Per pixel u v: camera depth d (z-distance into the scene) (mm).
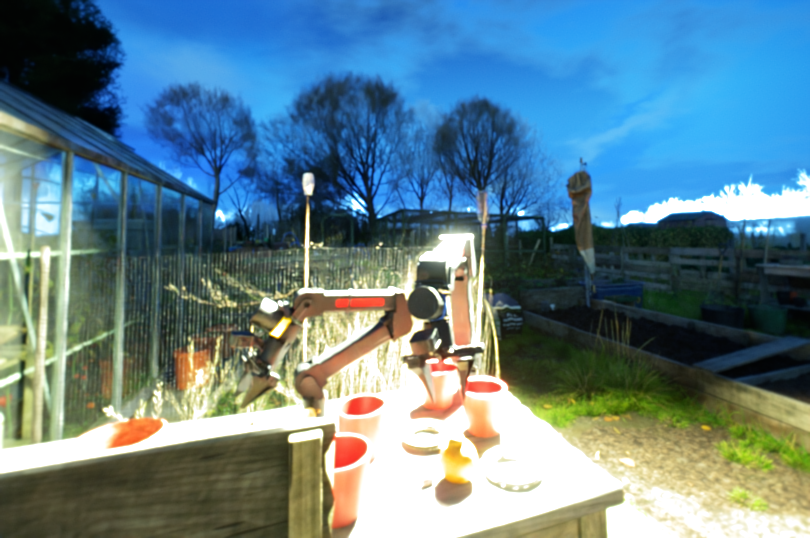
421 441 784
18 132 1659
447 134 32805
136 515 443
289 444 481
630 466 2023
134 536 441
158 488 451
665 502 1748
